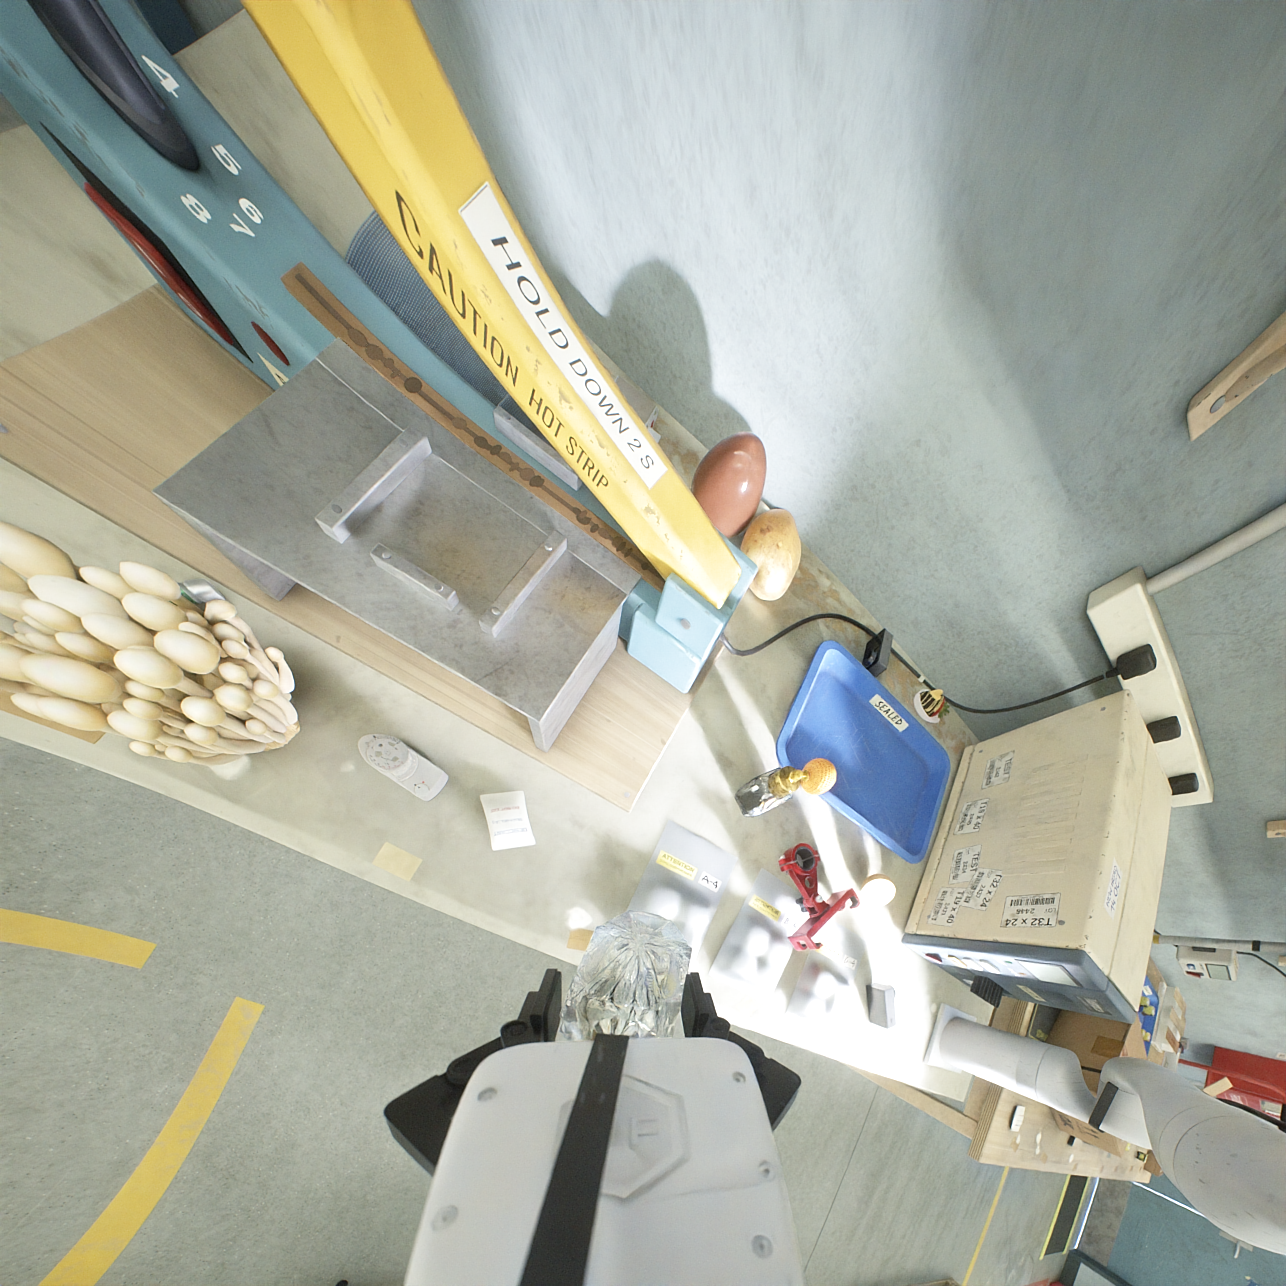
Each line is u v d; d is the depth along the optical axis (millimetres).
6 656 154
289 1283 738
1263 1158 190
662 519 255
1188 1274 2412
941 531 430
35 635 162
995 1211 2242
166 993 644
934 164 227
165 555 226
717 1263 78
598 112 259
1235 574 331
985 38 205
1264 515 286
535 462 275
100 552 215
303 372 205
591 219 293
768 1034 497
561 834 372
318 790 277
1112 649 430
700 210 270
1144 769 462
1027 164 219
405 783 293
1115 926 410
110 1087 612
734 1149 106
